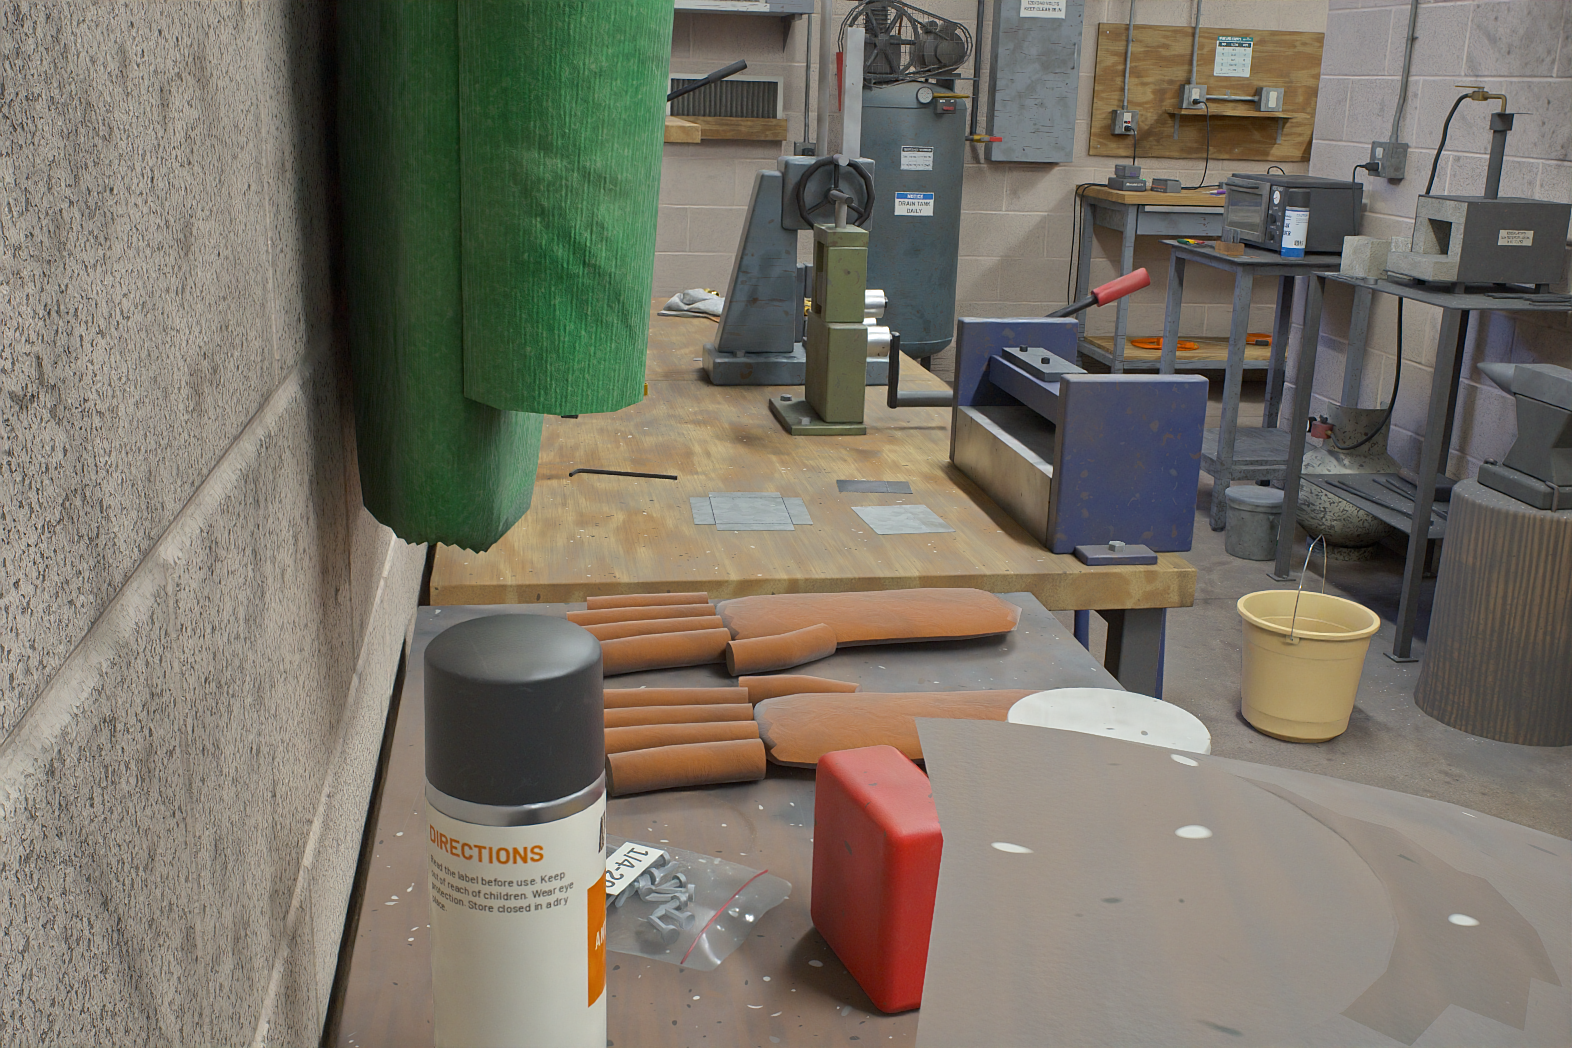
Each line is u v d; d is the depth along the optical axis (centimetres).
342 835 79.0
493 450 68.6
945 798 20.9
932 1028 16.0
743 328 223.7
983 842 19.6
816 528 152.3
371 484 75.3
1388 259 390.2
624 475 169.9
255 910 53.8
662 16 61.0
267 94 58.7
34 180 30.5
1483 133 417.4
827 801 72.9
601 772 56.7
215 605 47.9
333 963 74.3
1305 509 452.7
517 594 133.3
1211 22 684.1
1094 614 399.5
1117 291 179.8
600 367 63.7
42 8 31.0
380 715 100.4
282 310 61.9
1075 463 143.8
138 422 38.6
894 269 626.9
